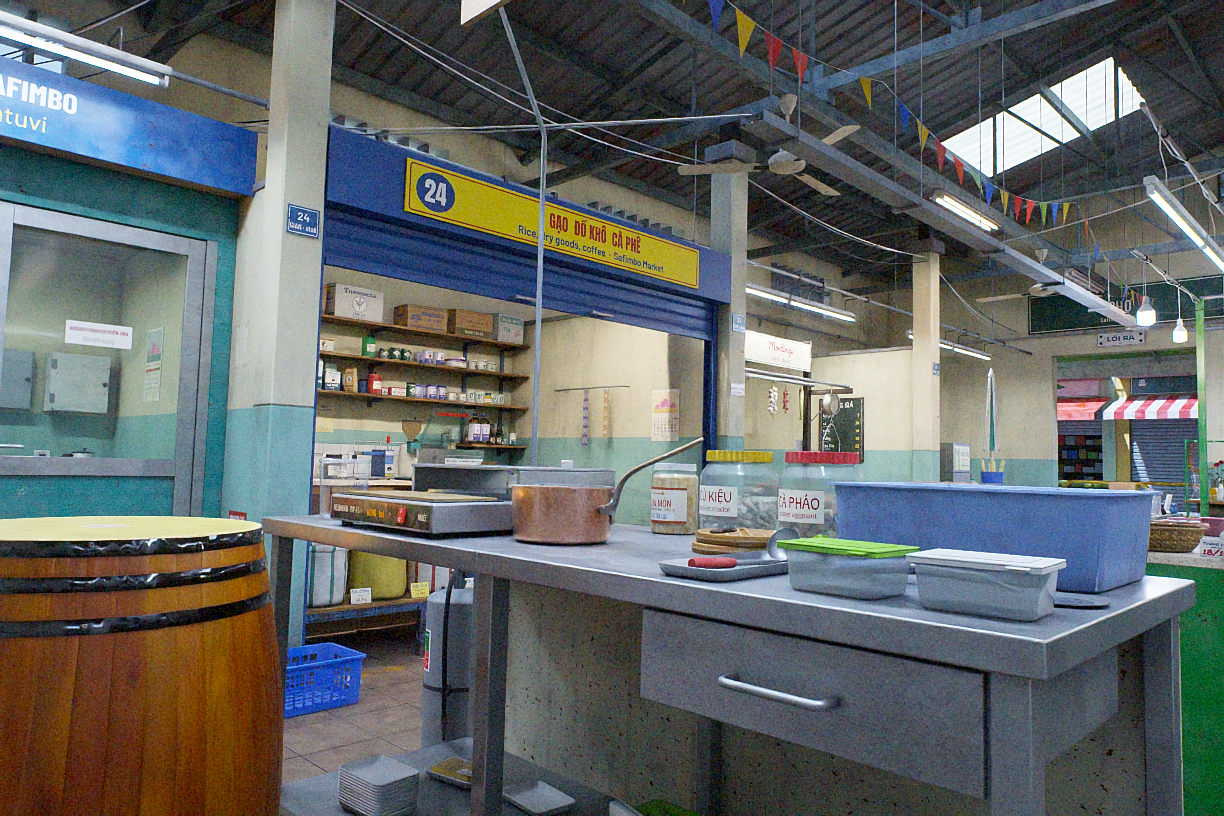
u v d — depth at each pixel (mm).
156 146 3692
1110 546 1109
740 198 6100
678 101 7685
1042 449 11544
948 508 1212
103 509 3686
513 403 7754
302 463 3672
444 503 1598
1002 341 12025
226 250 4080
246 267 4009
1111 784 1315
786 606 980
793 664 988
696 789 1842
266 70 6225
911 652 869
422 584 4392
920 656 863
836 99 8043
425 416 7119
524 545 1525
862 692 924
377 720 3246
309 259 3724
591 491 1547
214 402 4017
